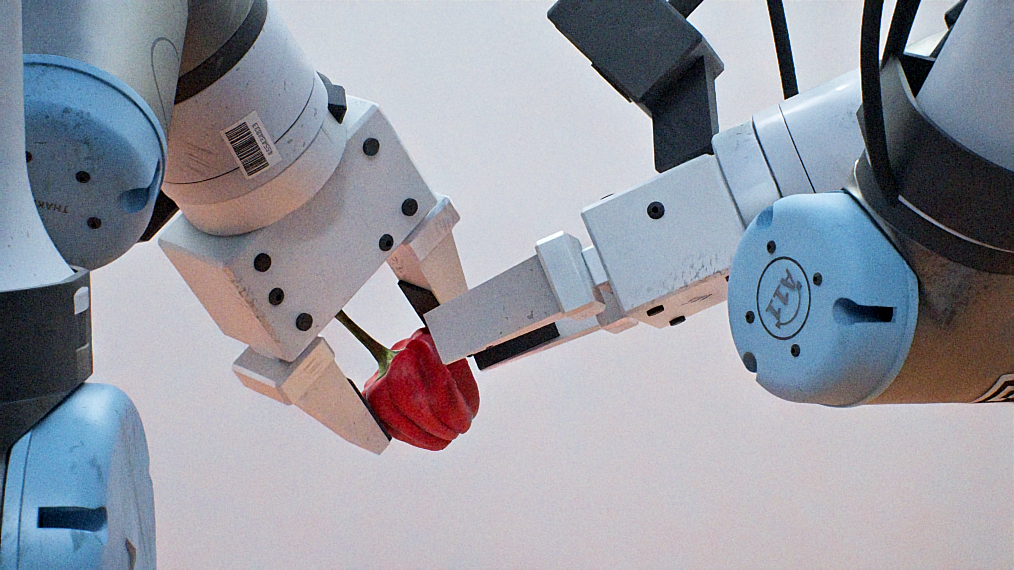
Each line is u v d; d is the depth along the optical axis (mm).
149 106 701
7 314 540
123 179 686
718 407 1464
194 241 844
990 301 748
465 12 1468
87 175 684
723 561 1461
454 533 1459
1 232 551
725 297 922
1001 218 729
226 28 792
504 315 868
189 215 841
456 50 1467
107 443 552
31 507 537
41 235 566
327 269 857
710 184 859
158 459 1458
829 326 739
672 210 861
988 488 1465
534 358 1463
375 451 905
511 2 1469
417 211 877
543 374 1463
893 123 741
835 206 747
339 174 851
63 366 556
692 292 871
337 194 852
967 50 725
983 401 791
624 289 862
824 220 743
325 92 838
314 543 1458
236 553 1457
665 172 863
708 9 1470
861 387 749
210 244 839
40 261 559
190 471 1458
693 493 1462
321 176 832
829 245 740
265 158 815
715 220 858
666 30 872
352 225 859
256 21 804
